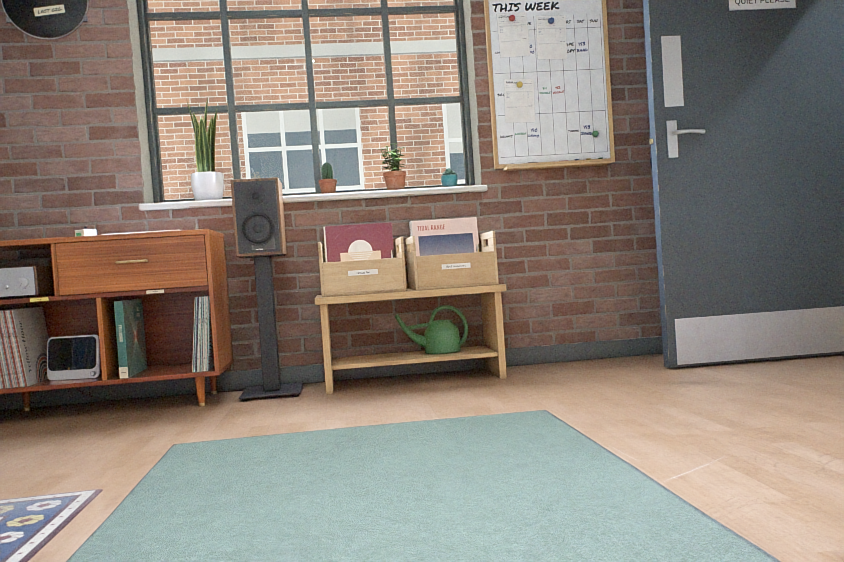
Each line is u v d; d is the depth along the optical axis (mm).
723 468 1837
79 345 3278
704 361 3377
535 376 3427
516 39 3765
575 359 3835
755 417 2349
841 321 3446
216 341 3199
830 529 1418
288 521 1641
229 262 3650
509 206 3798
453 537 1478
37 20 3510
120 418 3092
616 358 3833
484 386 3248
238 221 3294
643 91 3866
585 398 2829
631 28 3851
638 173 3869
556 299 3834
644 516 1525
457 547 1425
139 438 2665
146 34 3797
